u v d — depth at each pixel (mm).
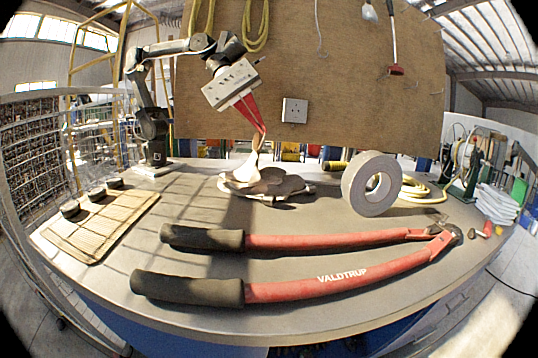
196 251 233
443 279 153
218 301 143
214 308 152
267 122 654
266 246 233
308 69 590
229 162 664
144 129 482
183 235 224
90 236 198
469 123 6037
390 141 684
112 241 206
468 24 2867
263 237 238
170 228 227
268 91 617
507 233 168
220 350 232
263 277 202
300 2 492
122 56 8902
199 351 244
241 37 544
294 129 665
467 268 150
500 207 220
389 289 168
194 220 305
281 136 672
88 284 124
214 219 316
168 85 6457
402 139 681
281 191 408
